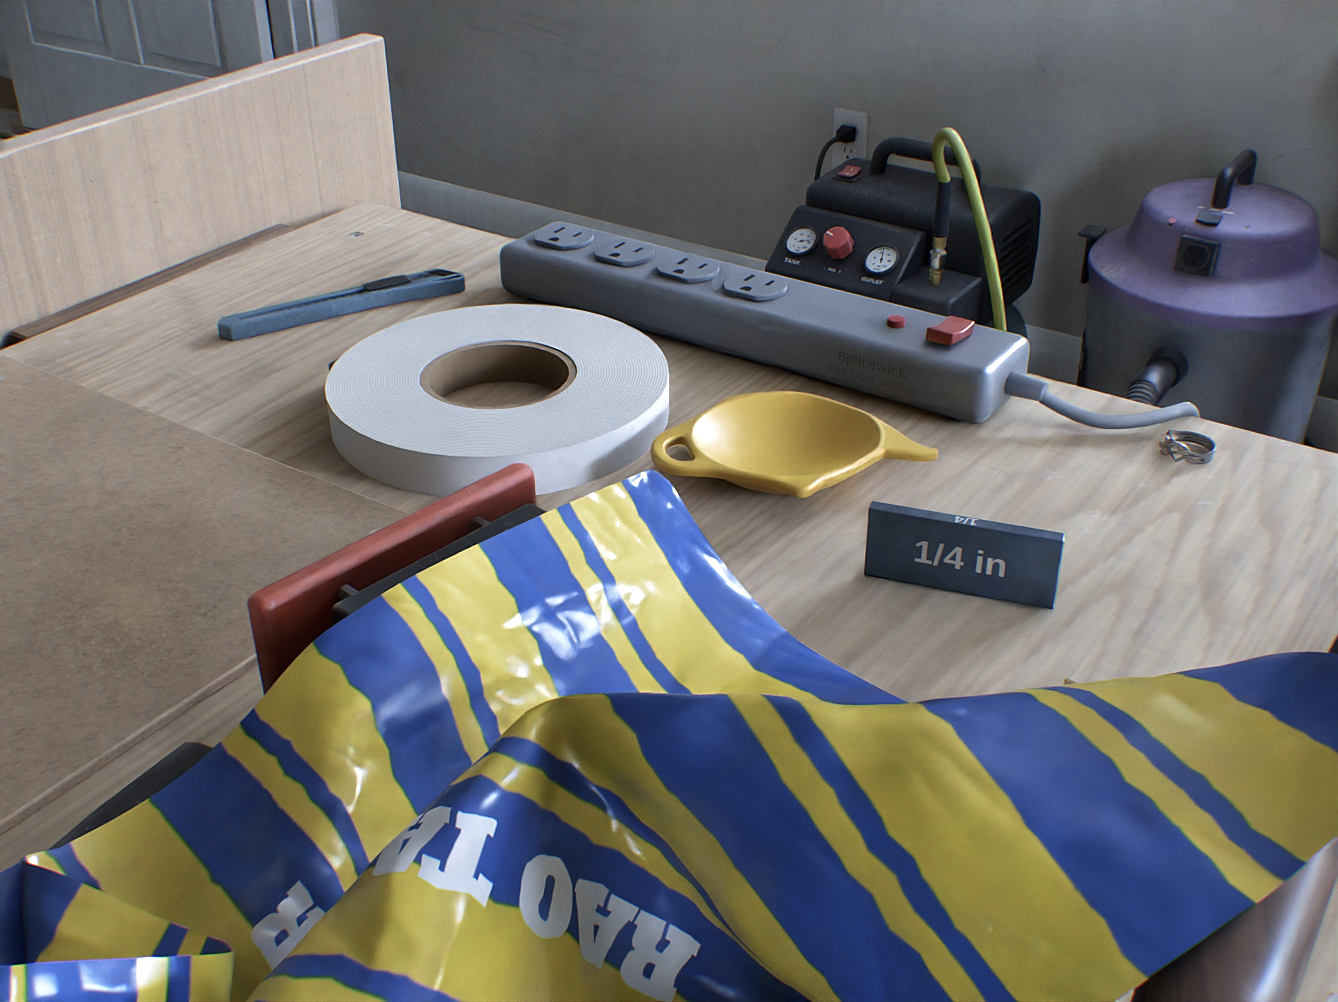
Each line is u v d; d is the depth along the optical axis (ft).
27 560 2.033
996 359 2.350
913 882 1.116
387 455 2.202
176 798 1.499
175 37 11.369
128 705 1.766
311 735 1.492
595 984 1.273
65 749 1.699
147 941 1.364
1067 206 8.363
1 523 2.114
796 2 8.767
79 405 2.421
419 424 2.240
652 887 1.319
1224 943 1.033
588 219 10.365
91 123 2.746
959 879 1.099
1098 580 2.003
